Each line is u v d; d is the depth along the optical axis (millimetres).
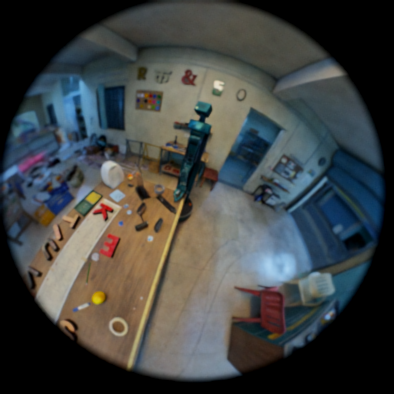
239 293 909
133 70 1129
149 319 507
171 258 1152
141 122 2044
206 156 2123
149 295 354
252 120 3996
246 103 1415
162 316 572
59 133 1862
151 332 390
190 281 976
